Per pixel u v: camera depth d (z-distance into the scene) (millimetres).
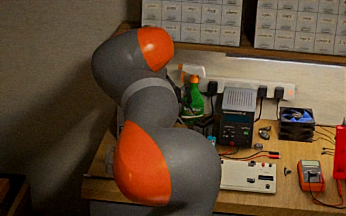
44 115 2910
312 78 2711
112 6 2688
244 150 2572
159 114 1733
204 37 2504
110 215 2360
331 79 2703
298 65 2696
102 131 2908
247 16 2642
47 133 2943
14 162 3019
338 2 2396
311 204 2278
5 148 2997
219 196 2301
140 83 1802
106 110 2868
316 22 2434
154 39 1937
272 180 2372
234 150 2570
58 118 2908
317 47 2469
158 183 1594
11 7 2736
